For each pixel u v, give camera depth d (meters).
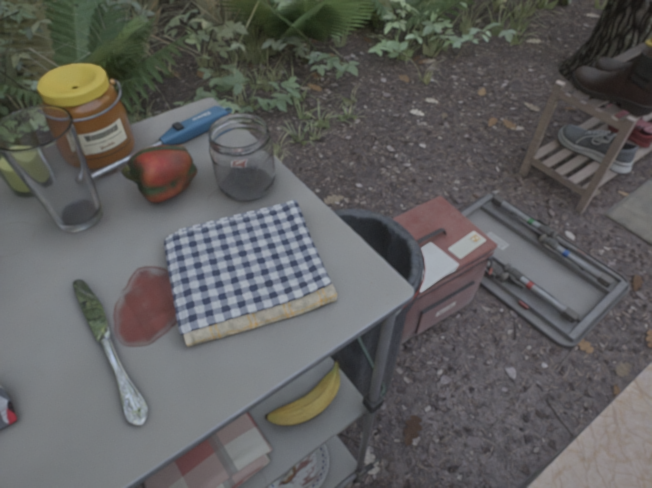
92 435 0.458
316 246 0.620
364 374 1.136
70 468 0.438
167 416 0.471
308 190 0.691
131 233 0.634
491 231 1.741
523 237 1.717
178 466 0.781
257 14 2.444
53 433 0.459
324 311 0.553
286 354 0.516
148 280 0.581
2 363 0.508
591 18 2.968
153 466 0.439
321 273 0.557
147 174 0.617
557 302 1.481
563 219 1.798
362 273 0.590
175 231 0.636
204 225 0.621
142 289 0.572
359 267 0.596
